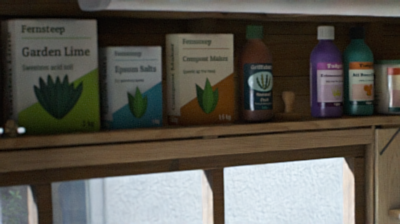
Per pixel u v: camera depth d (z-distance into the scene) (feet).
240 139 8.668
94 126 7.355
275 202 16.393
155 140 8.318
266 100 8.274
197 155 8.411
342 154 9.525
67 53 7.180
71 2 7.610
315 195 16.898
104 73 7.520
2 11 7.275
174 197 15.210
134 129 7.501
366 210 9.742
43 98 7.091
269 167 16.269
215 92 8.021
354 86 8.920
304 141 9.100
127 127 7.572
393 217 9.794
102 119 7.590
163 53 8.401
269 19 8.773
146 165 8.237
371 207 9.681
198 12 8.316
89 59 7.291
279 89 9.171
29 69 7.010
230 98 8.107
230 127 7.853
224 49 8.040
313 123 8.359
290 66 9.230
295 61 9.261
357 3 4.136
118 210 14.638
